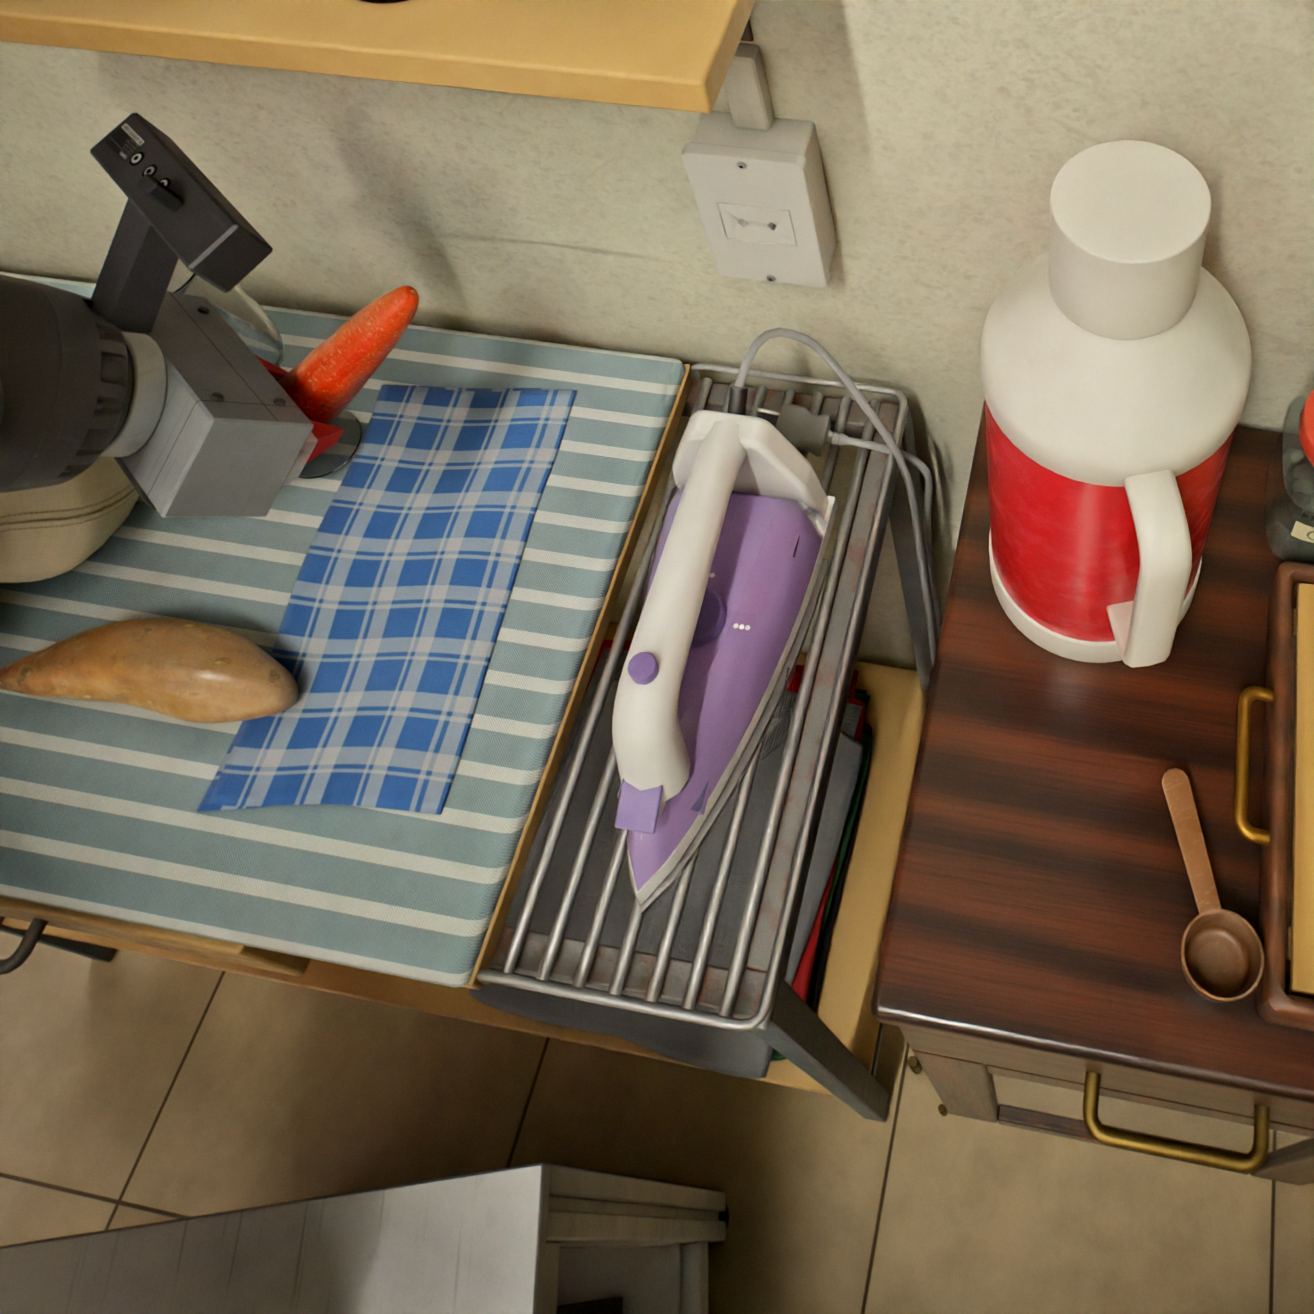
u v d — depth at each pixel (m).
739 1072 1.175
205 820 0.796
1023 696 0.824
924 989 0.726
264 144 0.891
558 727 0.833
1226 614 0.851
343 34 0.526
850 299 0.919
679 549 0.767
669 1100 1.394
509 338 1.010
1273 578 0.865
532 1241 0.798
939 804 0.786
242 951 0.808
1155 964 0.729
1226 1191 1.328
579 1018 1.207
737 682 0.801
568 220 0.901
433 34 0.524
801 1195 1.339
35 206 1.011
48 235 1.045
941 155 0.778
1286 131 0.712
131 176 0.638
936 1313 1.277
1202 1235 1.307
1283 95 0.691
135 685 0.803
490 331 1.046
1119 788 0.787
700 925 1.247
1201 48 0.674
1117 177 0.580
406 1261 0.795
